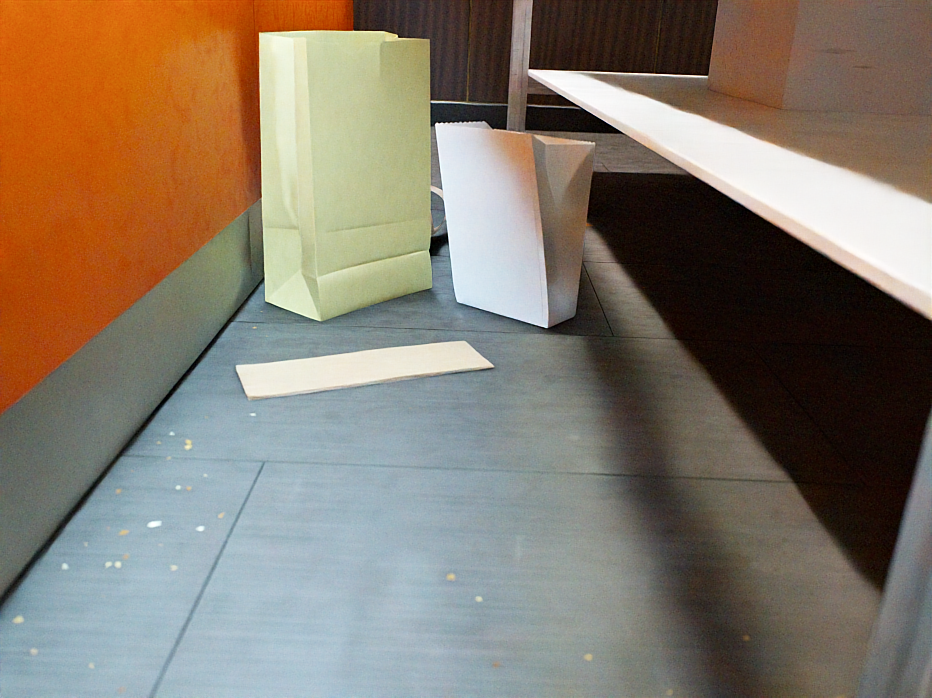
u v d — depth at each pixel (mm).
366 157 1020
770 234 1549
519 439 761
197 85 810
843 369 947
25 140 504
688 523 643
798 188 664
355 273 1053
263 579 562
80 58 569
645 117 1115
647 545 614
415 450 735
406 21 2724
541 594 558
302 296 1048
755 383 900
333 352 938
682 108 1252
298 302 1051
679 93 1516
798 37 1251
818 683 491
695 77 1986
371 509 645
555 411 818
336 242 1019
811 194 642
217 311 973
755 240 1501
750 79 1412
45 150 528
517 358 942
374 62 994
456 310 1086
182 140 775
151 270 712
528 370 911
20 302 506
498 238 1016
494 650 507
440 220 1555
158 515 627
